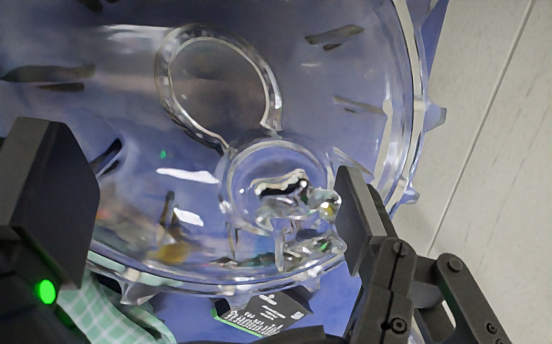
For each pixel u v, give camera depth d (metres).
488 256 0.443
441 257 0.091
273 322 0.284
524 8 0.309
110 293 0.158
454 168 0.452
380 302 0.065
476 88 0.382
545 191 0.343
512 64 0.335
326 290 0.324
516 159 0.363
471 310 0.082
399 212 0.612
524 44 0.319
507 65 0.340
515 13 0.318
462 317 0.081
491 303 0.464
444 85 0.424
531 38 0.311
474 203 0.438
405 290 0.077
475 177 0.423
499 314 0.457
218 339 0.290
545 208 0.349
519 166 0.362
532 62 0.317
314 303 0.330
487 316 0.084
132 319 0.162
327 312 0.358
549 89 0.310
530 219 0.369
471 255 0.472
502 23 0.332
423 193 0.530
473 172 0.423
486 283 0.462
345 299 0.358
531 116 0.333
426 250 0.570
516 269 0.407
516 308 0.426
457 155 0.440
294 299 0.278
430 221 0.535
